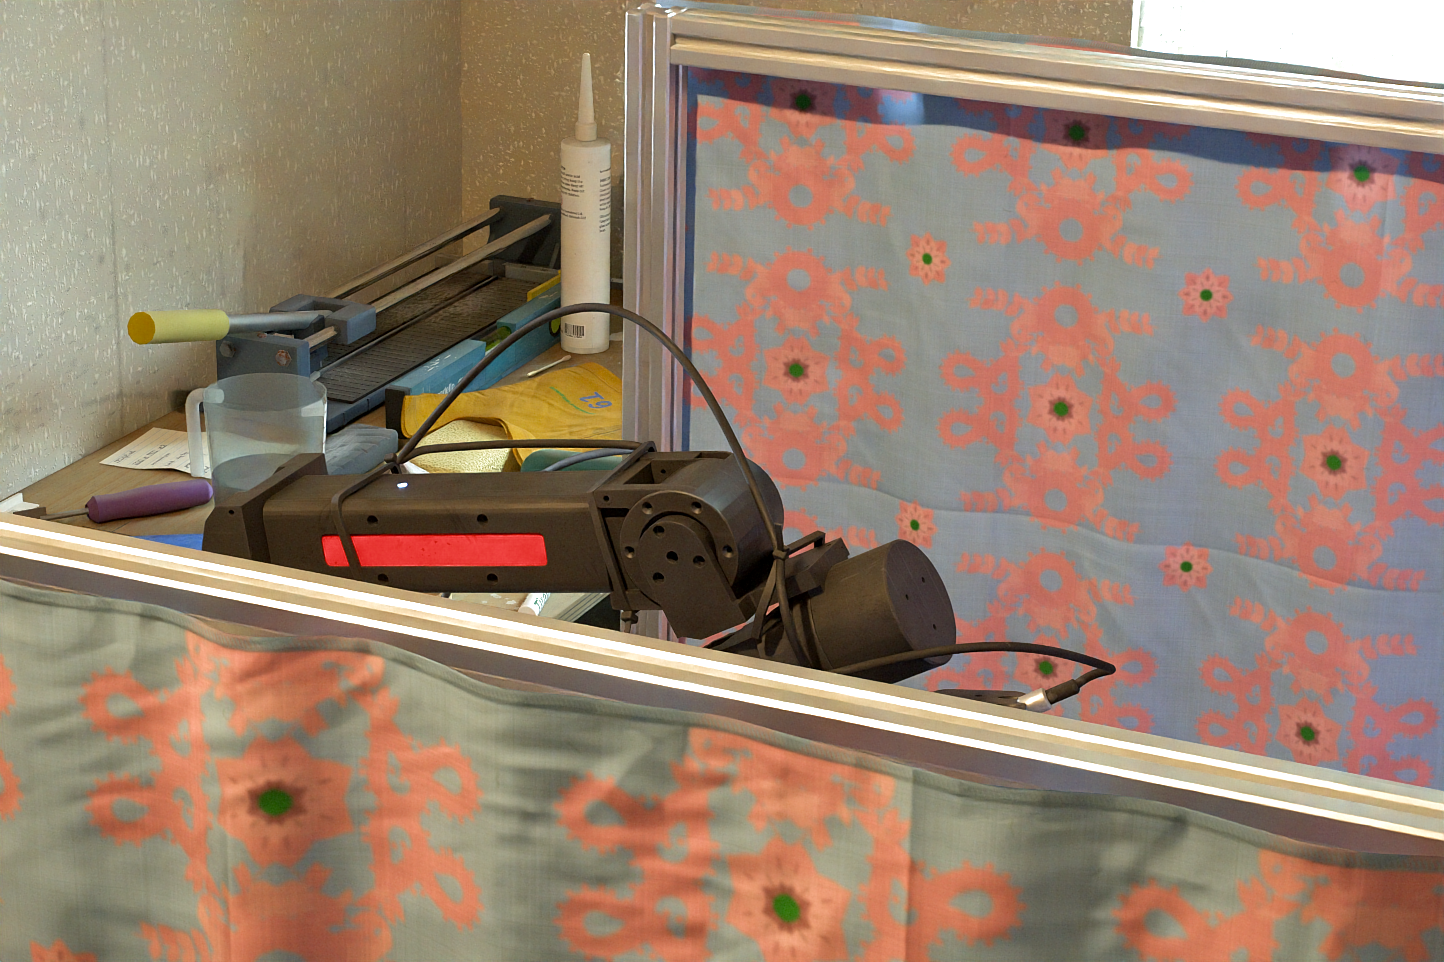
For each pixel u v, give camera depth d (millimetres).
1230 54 3228
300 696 988
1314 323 1829
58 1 2686
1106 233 1872
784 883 936
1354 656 1871
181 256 2928
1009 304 1913
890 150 1916
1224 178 1830
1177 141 1828
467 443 1542
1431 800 887
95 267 2801
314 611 1003
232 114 2971
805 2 3190
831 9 3180
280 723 990
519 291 3240
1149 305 1865
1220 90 1758
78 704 1024
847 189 1938
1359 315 1809
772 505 1473
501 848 965
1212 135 1823
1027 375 1926
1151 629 1936
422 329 3112
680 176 1937
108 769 1030
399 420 2865
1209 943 887
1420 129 1726
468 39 3365
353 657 984
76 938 1055
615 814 952
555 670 971
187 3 2870
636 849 954
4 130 2644
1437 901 858
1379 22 3054
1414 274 1789
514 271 3283
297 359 2852
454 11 3346
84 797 1035
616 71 3304
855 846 919
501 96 3370
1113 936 901
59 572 1040
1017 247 1899
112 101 2784
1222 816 892
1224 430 1883
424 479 1530
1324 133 1742
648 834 951
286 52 3043
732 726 930
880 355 1965
